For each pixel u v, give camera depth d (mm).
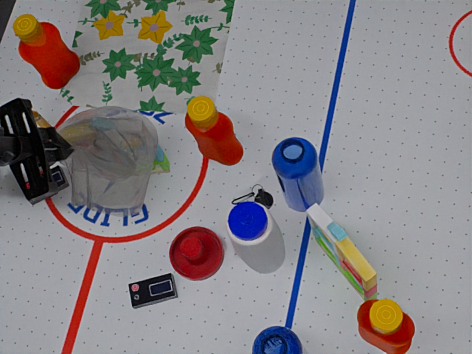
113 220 1352
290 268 1263
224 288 1270
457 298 1198
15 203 1399
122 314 1284
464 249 1224
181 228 1323
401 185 1283
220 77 1422
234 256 1288
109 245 1335
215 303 1263
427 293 1209
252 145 1359
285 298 1246
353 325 1210
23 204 1395
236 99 1399
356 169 1307
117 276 1311
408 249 1240
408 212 1263
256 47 1433
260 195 1280
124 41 1490
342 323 1214
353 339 1202
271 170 1334
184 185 1353
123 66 1468
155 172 1364
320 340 1211
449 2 1397
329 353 1201
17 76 1504
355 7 1428
